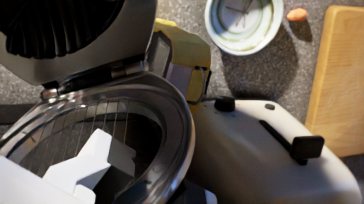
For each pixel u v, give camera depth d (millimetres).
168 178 147
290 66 558
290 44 545
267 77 553
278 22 500
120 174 132
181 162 148
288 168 403
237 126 465
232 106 493
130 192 144
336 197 402
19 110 431
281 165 406
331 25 533
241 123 473
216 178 418
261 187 382
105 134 141
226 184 403
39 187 90
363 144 637
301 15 520
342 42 547
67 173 112
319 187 393
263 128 469
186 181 150
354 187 410
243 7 494
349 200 411
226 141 441
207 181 428
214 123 472
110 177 132
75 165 117
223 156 426
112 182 133
